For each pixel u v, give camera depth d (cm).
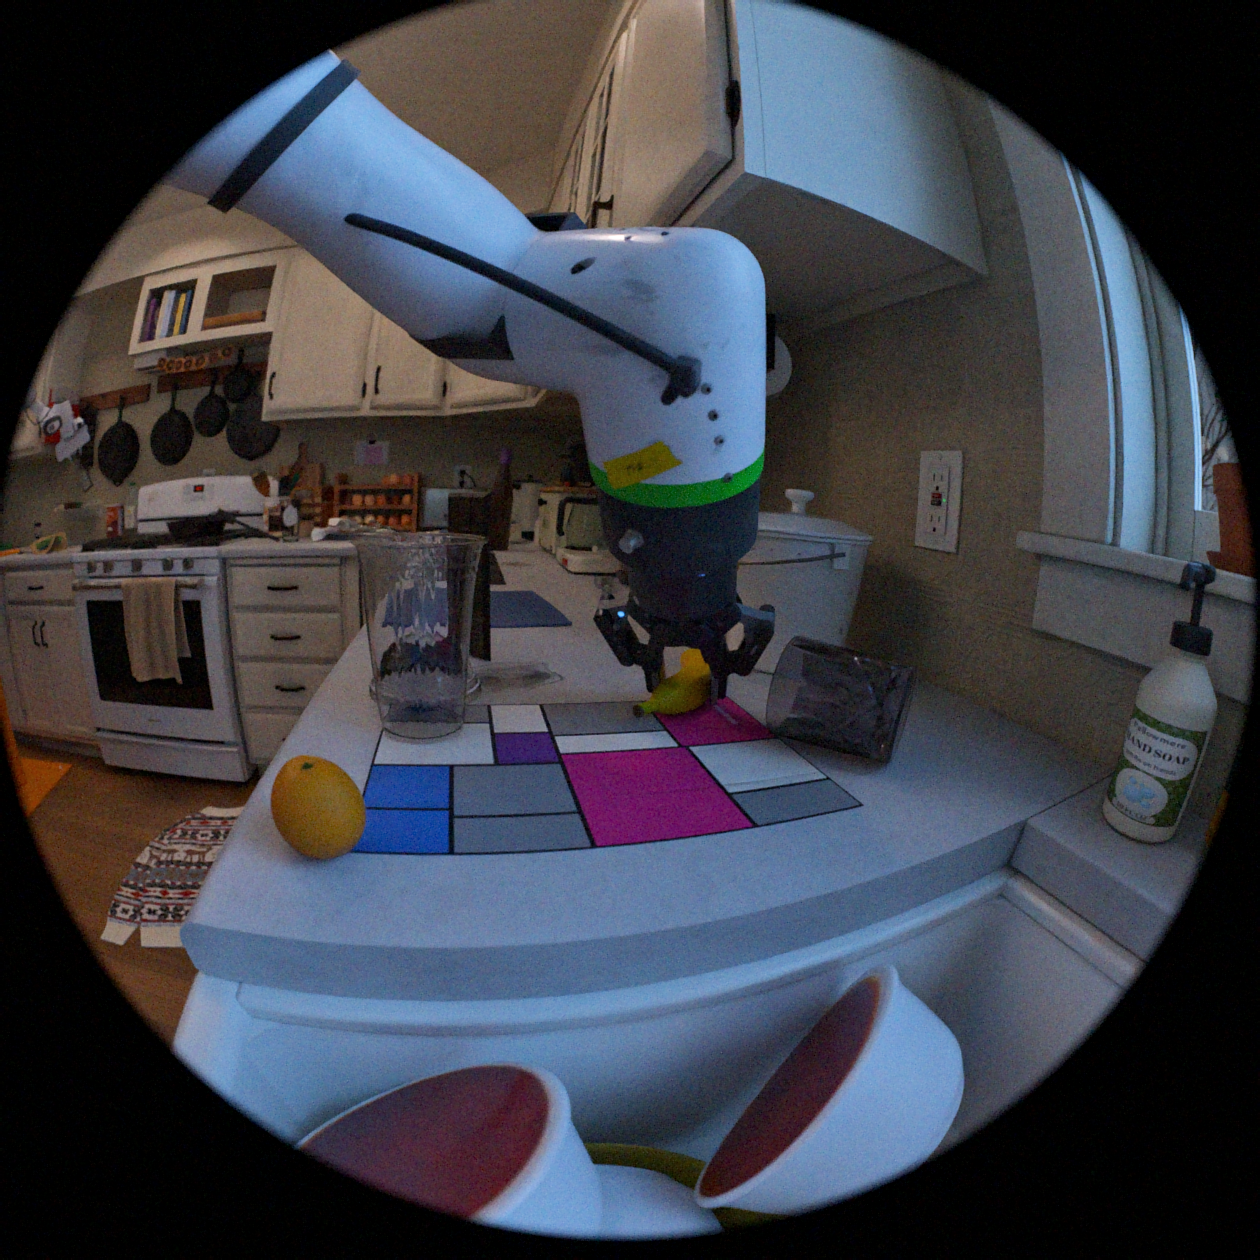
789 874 25.3
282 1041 16.3
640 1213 13.1
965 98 34.9
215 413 190.6
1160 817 21.1
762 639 40.8
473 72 103.0
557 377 28.7
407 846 25.4
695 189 42.6
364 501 209.2
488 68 101.9
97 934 76.1
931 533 57.2
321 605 170.8
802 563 54.6
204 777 163.9
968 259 41.8
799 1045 24.3
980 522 50.3
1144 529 34.6
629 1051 21.8
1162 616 28.2
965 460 51.6
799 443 84.8
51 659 137.3
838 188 37.0
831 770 37.0
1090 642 35.7
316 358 177.9
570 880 24.6
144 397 178.5
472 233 24.1
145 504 184.4
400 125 18.5
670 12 42.4
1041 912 24.0
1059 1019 19.3
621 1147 20.6
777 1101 18.6
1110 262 28.5
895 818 30.1
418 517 221.6
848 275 59.0
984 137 35.5
